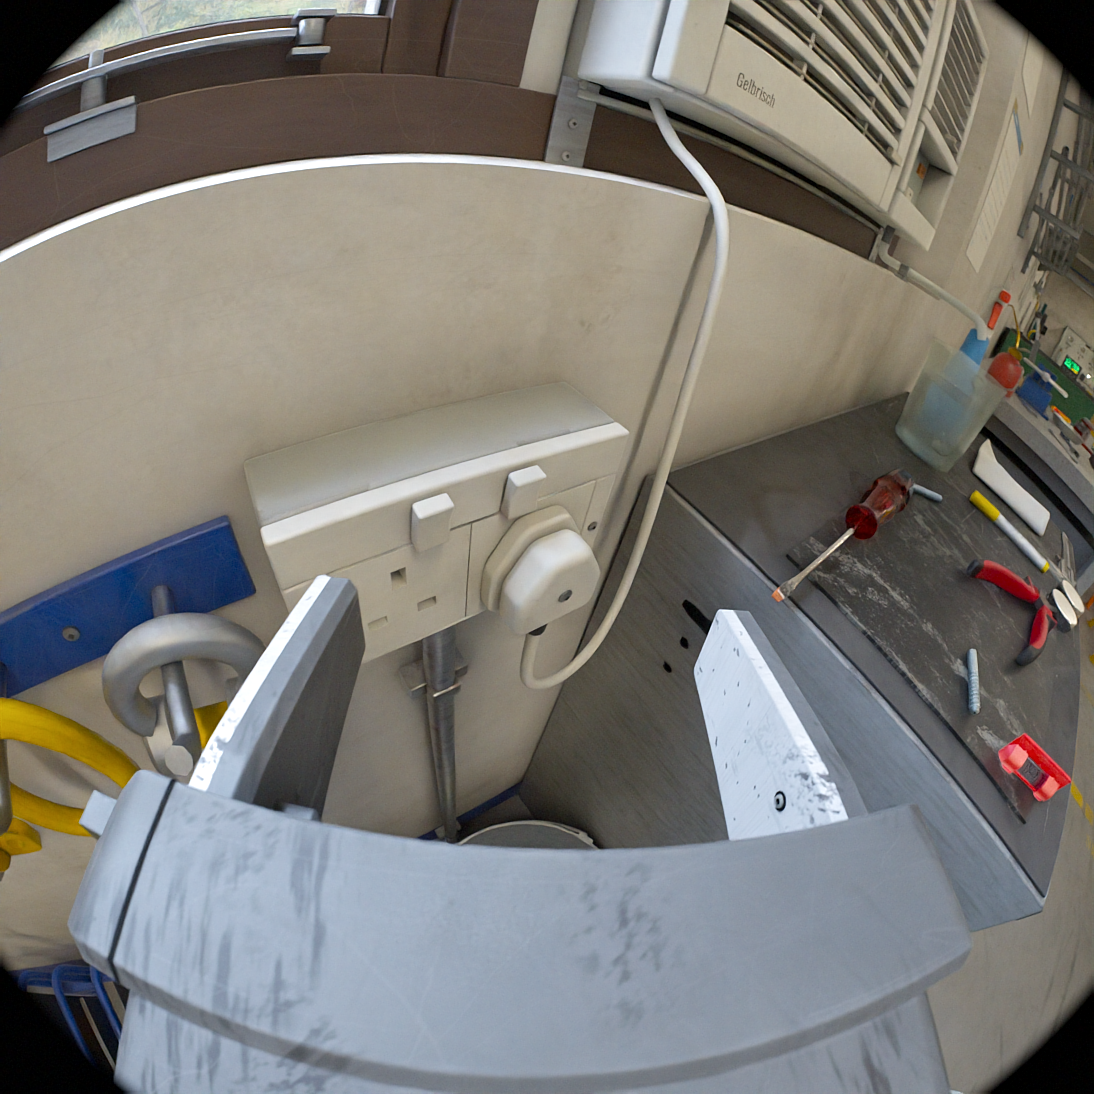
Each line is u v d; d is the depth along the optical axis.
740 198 0.321
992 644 0.267
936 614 0.277
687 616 0.338
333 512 0.140
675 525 0.320
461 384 0.191
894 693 0.228
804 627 0.257
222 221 0.092
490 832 0.623
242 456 0.149
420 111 0.165
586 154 0.232
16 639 0.103
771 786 0.071
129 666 0.112
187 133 0.107
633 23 0.137
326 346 0.143
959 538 0.360
